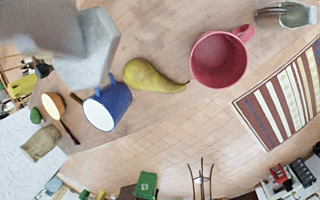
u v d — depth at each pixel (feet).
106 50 0.169
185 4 0.752
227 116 4.798
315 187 4.236
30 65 2.770
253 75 4.445
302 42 4.295
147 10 0.741
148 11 0.743
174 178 5.924
